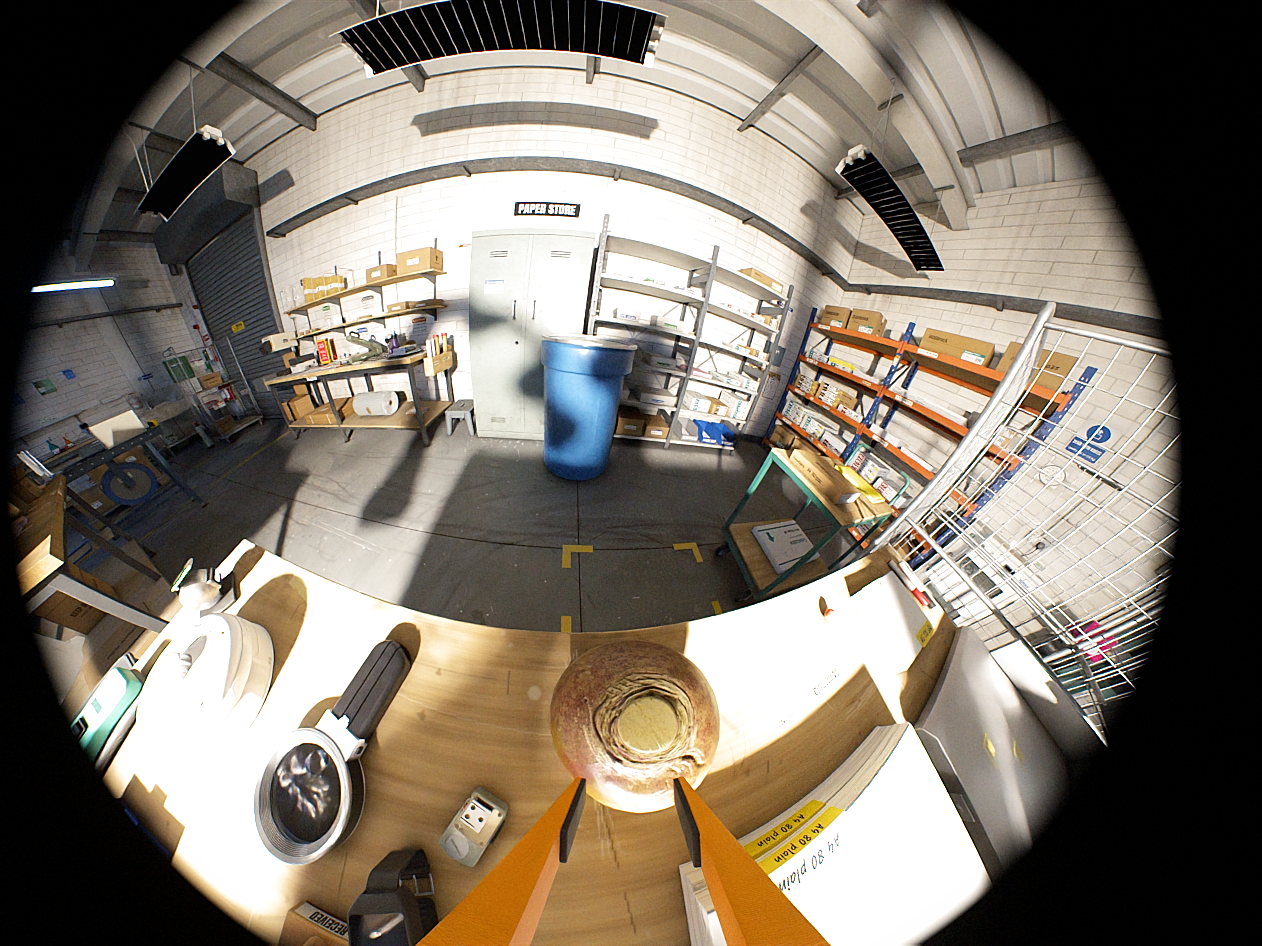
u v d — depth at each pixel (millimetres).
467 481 1524
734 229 1278
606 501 1565
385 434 1865
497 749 88
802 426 2089
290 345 1203
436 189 895
